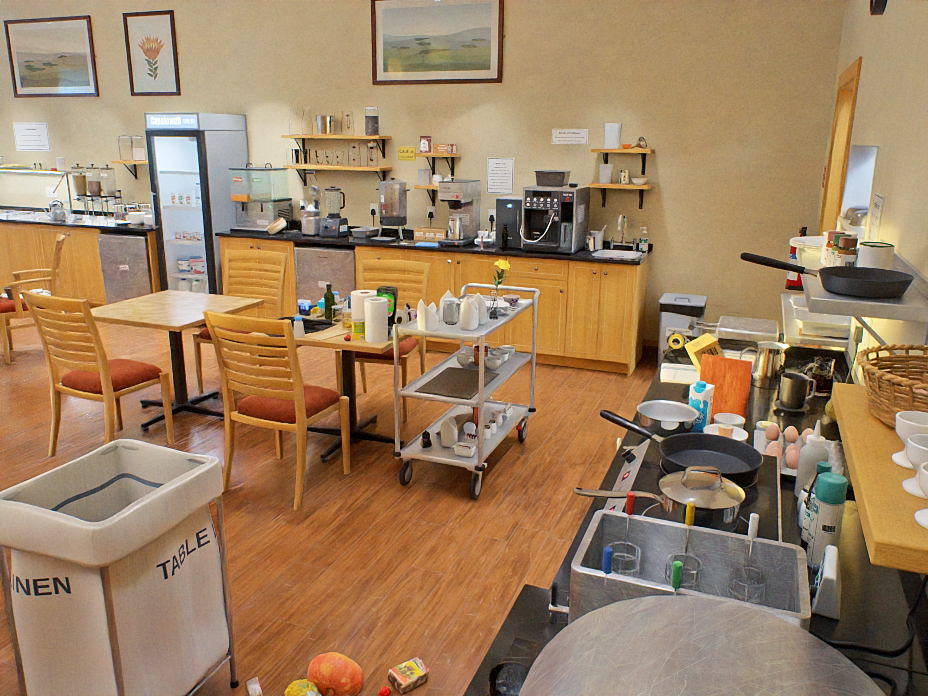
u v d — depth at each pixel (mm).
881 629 1378
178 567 2165
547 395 5324
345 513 3630
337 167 6678
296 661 2606
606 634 725
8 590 2080
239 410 3766
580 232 5899
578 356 5878
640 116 5865
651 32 5689
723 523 1482
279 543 3357
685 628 694
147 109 7576
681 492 1508
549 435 4609
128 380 4135
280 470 4088
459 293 6122
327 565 3190
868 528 751
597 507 1823
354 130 6792
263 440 4487
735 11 5450
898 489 818
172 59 7310
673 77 5709
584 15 5835
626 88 5852
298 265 6611
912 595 1483
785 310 3591
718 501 1476
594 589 1185
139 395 5235
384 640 2719
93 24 7566
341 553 3282
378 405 5091
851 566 1581
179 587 2169
